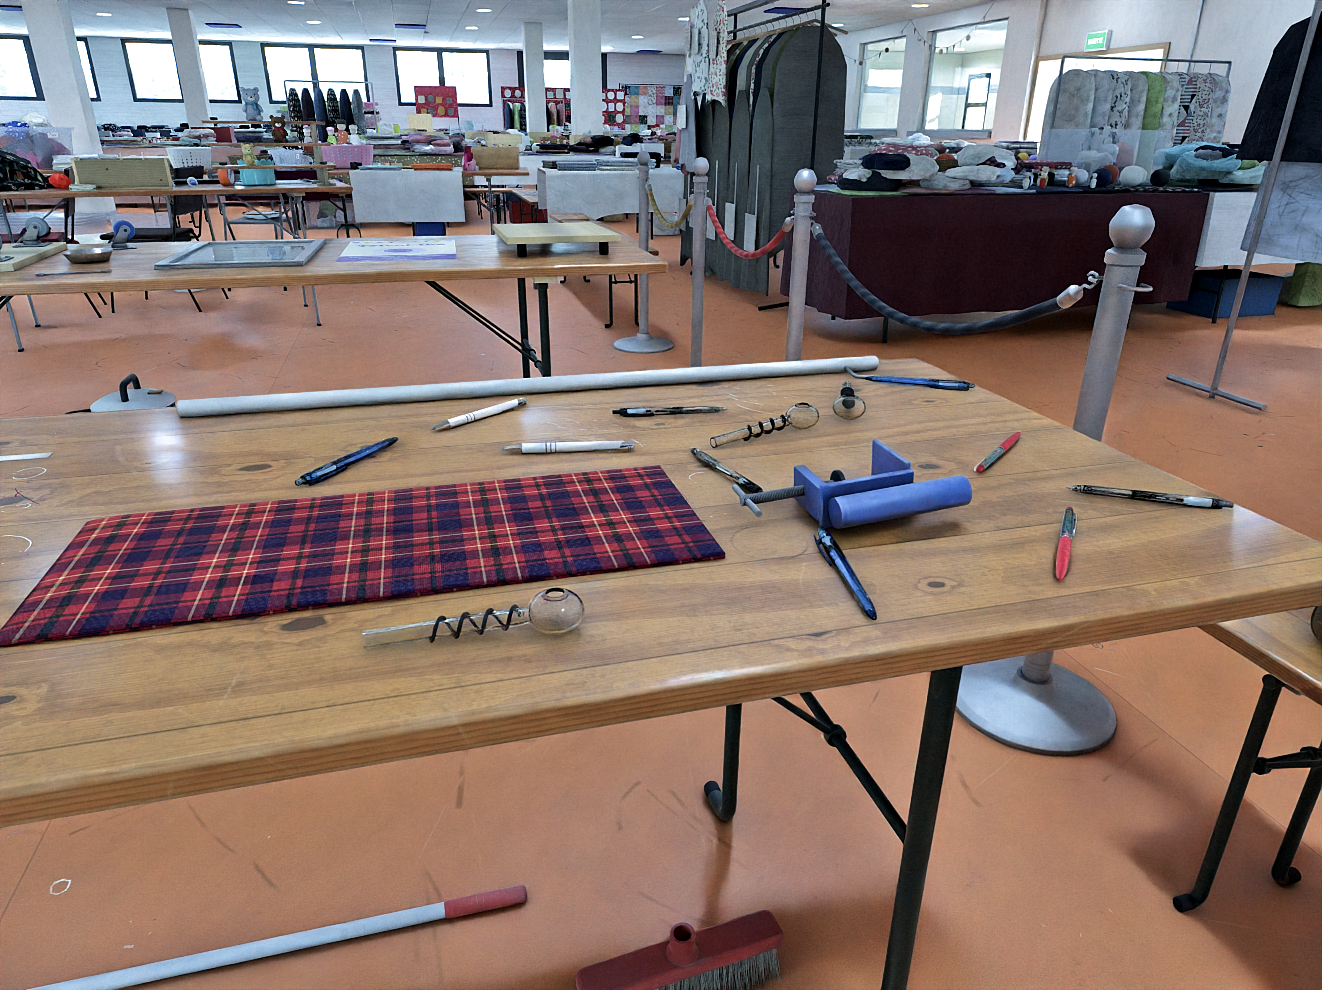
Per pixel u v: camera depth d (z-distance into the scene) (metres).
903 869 0.819
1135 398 3.749
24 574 0.650
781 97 5.075
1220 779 1.546
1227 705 1.746
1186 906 1.273
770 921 1.159
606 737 1.638
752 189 5.464
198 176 5.301
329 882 1.320
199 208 5.403
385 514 0.744
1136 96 6.615
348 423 0.984
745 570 0.665
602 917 1.265
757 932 1.143
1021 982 1.174
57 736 0.479
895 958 0.860
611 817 1.449
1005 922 1.263
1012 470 0.866
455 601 0.618
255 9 14.768
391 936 1.233
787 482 0.831
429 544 0.692
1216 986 1.171
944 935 1.242
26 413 3.427
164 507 0.765
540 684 0.527
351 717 0.496
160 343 4.532
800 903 1.291
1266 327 5.139
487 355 4.354
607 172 6.532
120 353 4.329
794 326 2.646
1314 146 3.298
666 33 17.958
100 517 0.744
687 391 1.115
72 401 3.579
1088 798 1.499
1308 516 2.610
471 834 1.411
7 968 1.181
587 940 1.229
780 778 1.539
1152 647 1.940
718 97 5.518
